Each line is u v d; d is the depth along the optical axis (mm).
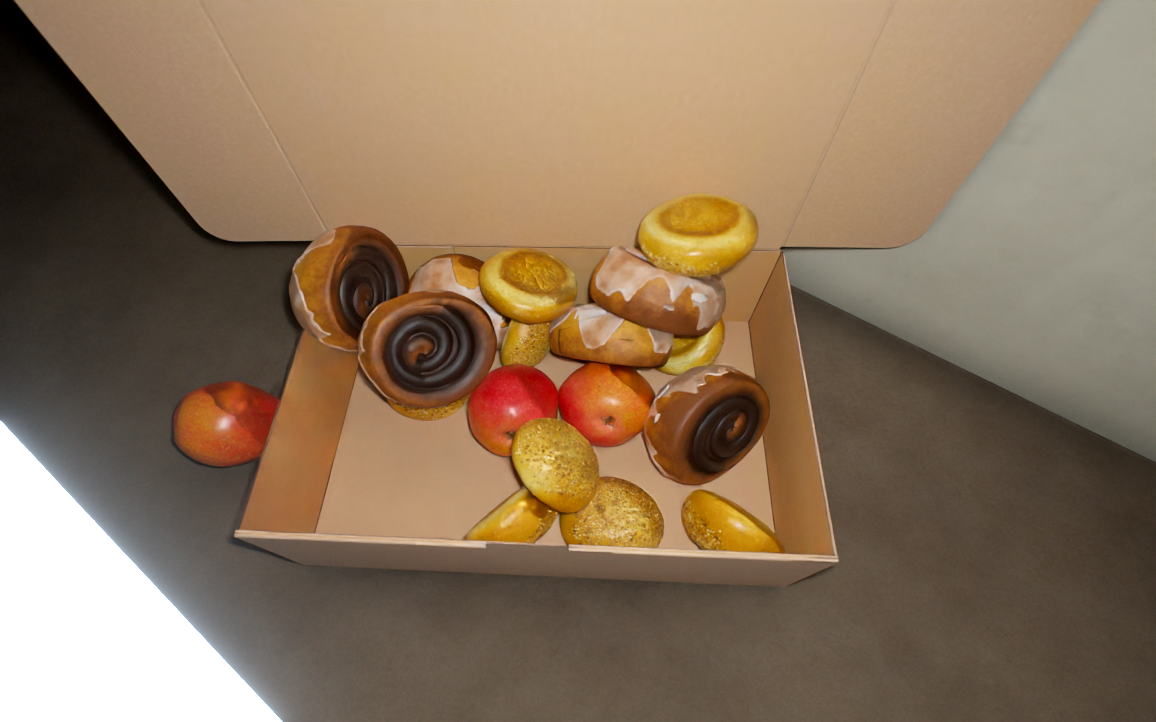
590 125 350
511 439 427
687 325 391
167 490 468
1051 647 391
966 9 282
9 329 554
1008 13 283
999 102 324
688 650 397
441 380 419
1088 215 352
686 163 372
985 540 427
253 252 592
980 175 372
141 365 529
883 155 359
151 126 364
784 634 400
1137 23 278
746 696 383
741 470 456
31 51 787
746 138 353
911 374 497
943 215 406
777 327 443
